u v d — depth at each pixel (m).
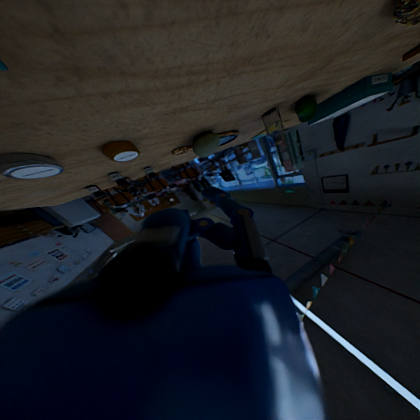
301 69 0.177
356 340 1.254
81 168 0.216
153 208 8.322
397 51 0.241
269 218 4.331
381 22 0.145
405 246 1.904
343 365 1.150
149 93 0.119
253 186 5.656
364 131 2.131
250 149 3.869
